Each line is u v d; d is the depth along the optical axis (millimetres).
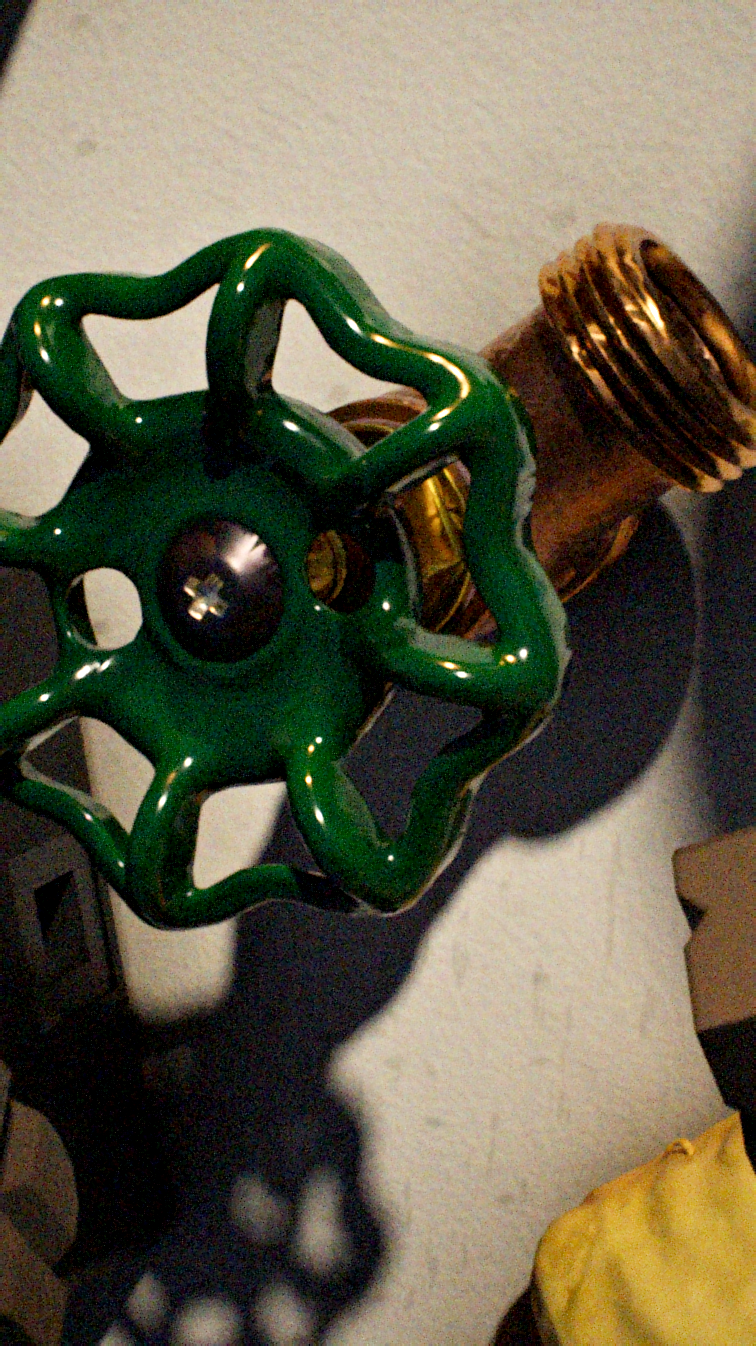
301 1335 264
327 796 153
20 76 248
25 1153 137
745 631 226
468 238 230
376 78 231
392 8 229
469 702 147
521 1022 244
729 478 191
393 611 153
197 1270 268
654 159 221
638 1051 239
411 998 249
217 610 158
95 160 246
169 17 239
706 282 221
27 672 248
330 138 234
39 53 246
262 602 157
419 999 248
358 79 232
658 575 228
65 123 247
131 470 159
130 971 263
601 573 222
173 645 162
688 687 229
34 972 243
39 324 155
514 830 240
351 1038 253
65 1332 279
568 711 235
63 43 245
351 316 150
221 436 156
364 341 149
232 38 237
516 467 148
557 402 187
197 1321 270
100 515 162
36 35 246
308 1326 263
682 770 231
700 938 115
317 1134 257
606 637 232
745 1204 207
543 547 193
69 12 244
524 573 149
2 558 160
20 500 258
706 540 226
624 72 220
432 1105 250
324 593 171
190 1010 261
